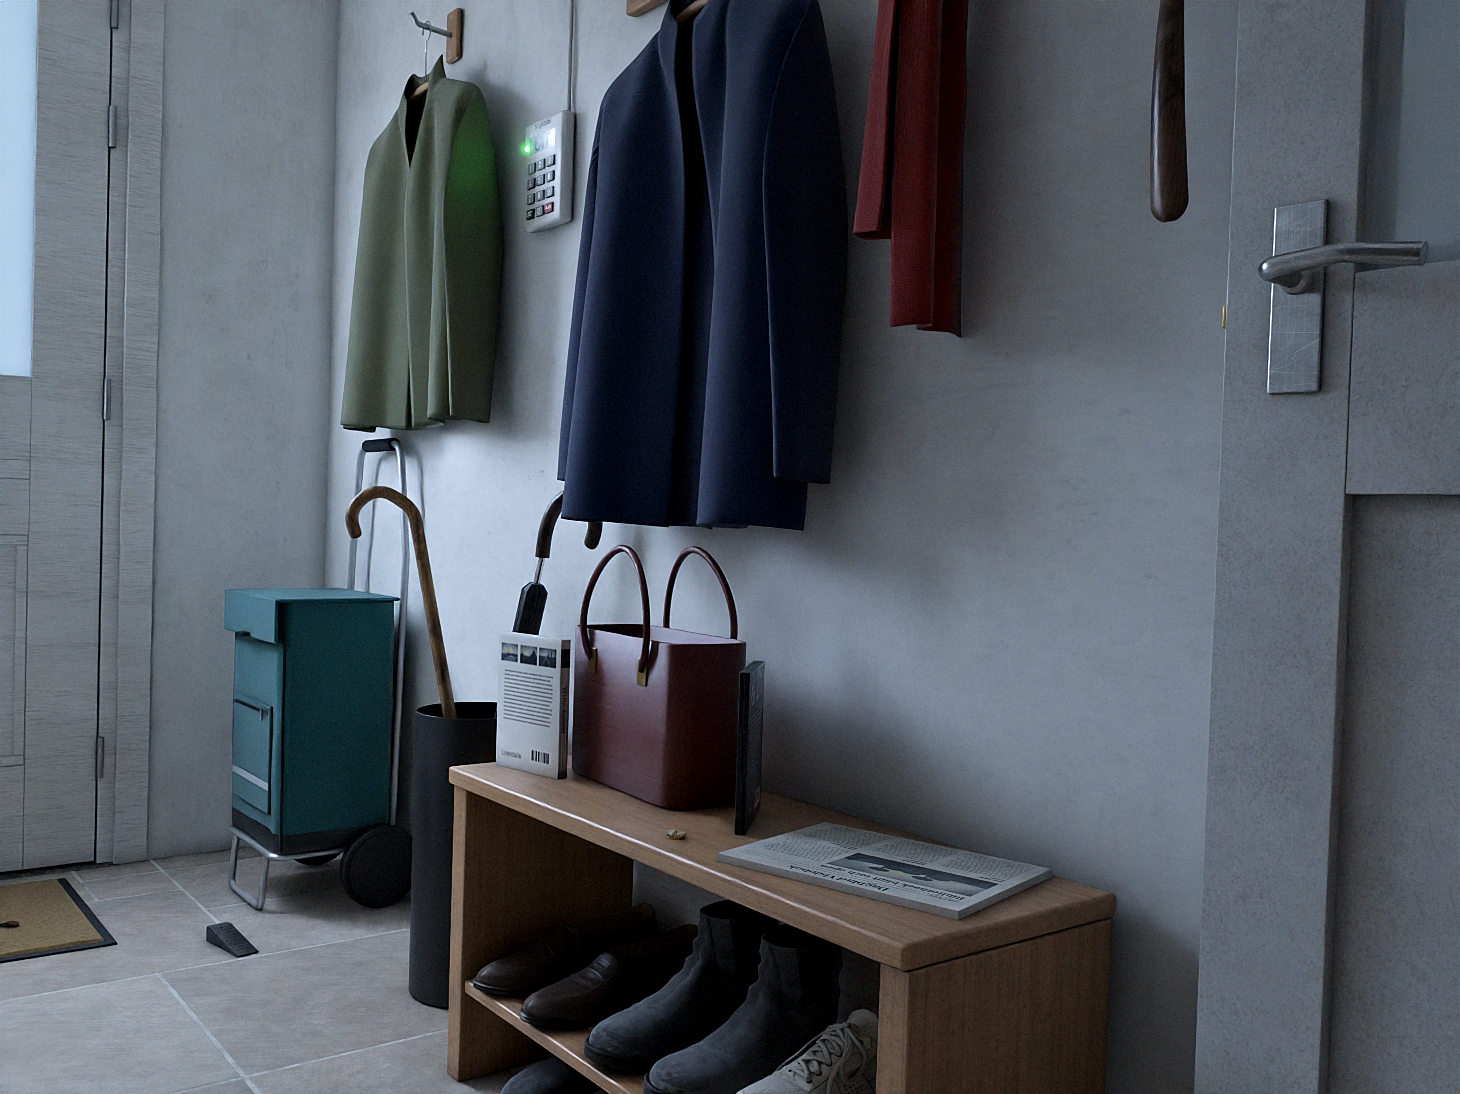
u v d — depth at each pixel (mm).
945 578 1508
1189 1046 1247
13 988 2125
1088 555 1347
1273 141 1029
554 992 1680
